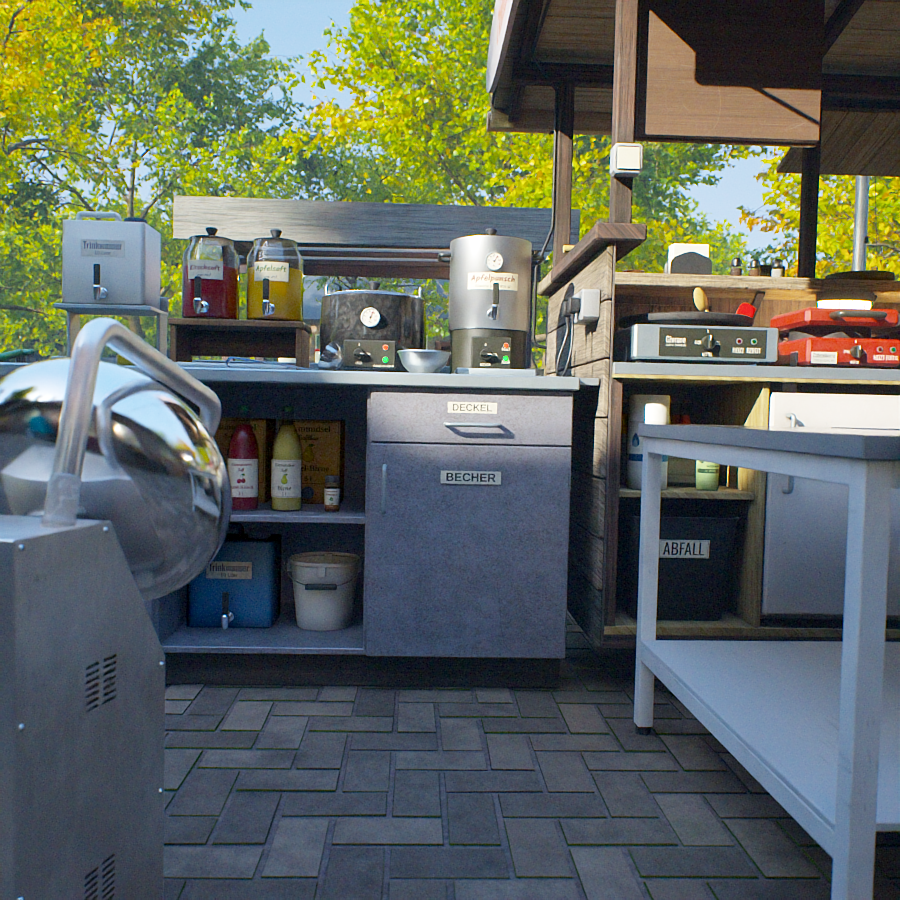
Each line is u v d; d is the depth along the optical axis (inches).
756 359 88.22
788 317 93.78
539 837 59.61
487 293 97.34
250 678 90.76
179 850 56.76
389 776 69.26
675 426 68.74
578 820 62.21
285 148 1435.87
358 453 108.93
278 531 108.98
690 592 90.75
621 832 60.55
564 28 116.92
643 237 85.72
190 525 47.57
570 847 58.58
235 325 98.47
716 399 101.52
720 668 70.19
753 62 87.55
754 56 87.53
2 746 36.18
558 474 88.27
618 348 94.55
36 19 1209.89
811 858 57.56
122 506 45.73
